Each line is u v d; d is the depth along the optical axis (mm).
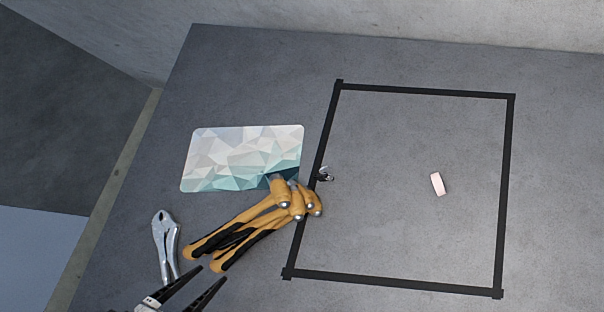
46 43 2277
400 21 1249
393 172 1025
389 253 953
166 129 1066
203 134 1058
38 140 2066
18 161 2025
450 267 942
